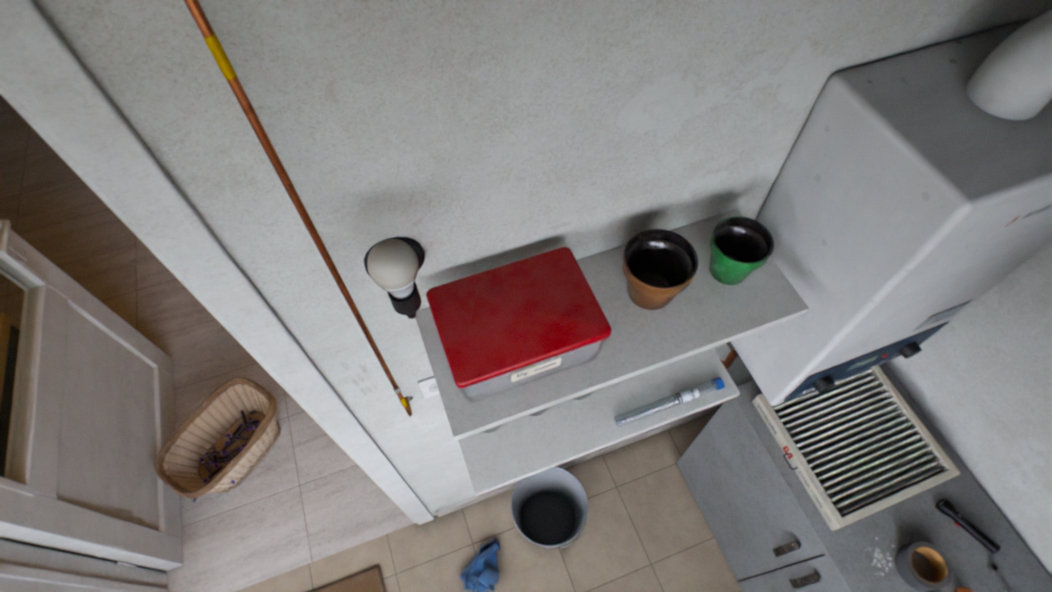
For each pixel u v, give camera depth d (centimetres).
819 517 139.5
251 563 212.0
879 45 84.2
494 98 67.2
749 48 75.3
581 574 208.1
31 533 148.3
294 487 226.4
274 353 91.4
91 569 172.7
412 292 71.5
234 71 49.6
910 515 139.3
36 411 161.6
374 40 56.1
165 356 250.5
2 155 328.5
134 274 282.2
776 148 96.8
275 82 56.0
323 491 225.3
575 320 84.7
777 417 148.3
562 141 77.1
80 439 179.7
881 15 79.0
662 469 227.4
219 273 72.7
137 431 213.1
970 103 80.5
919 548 132.8
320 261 79.5
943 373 144.4
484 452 123.3
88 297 206.2
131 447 205.9
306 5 51.2
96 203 307.4
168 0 46.9
